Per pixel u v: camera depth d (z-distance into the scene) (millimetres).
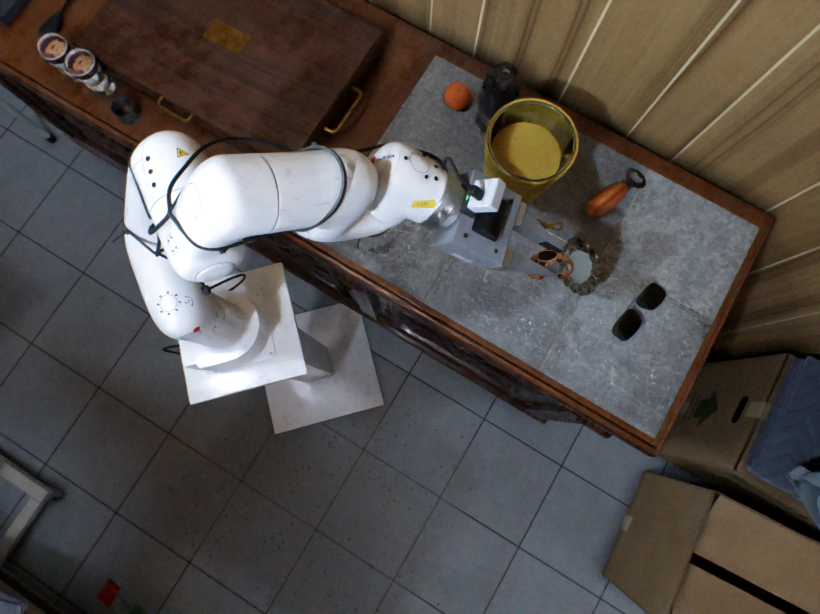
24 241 1934
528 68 1025
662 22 780
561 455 1784
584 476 1770
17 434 1804
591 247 873
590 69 940
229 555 1729
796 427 1301
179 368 1844
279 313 969
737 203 1002
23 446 1797
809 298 1192
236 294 900
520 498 1758
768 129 846
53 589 1712
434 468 1777
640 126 998
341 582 1712
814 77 727
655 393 935
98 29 1002
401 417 1809
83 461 1787
